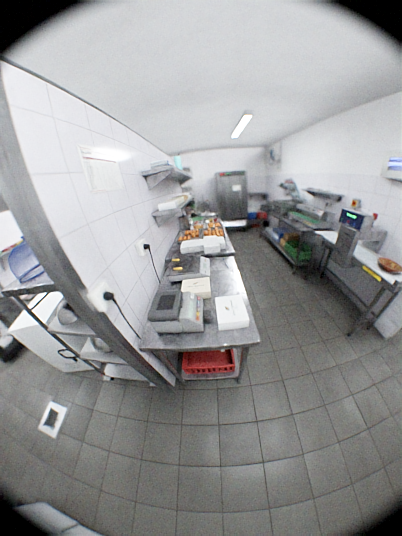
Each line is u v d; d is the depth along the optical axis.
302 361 1.159
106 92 0.647
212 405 0.986
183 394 1.081
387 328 1.039
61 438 0.655
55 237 0.320
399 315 0.908
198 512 0.373
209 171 3.850
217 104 1.183
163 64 0.526
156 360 0.909
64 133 0.282
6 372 1.045
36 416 0.743
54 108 0.215
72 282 0.379
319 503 0.296
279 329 1.505
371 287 1.279
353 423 0.617
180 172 1.204
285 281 2.169
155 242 1.158
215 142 2.779
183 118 1.459
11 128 0.131
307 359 1.162
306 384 0.982
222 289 0.909
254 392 1.028
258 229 4.328
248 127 1.928
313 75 0.565
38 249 0.302
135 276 0.805
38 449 0.515
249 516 0.329
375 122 0.700
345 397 0.792
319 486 0.378
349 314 1.445
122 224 0.695
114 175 0.597
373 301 0.928
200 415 0.926
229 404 0.977
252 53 0.462
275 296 1.937
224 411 0.936
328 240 1.482
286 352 1.272
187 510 0.382
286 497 0.382
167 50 0.414
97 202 0.501
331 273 1.849
